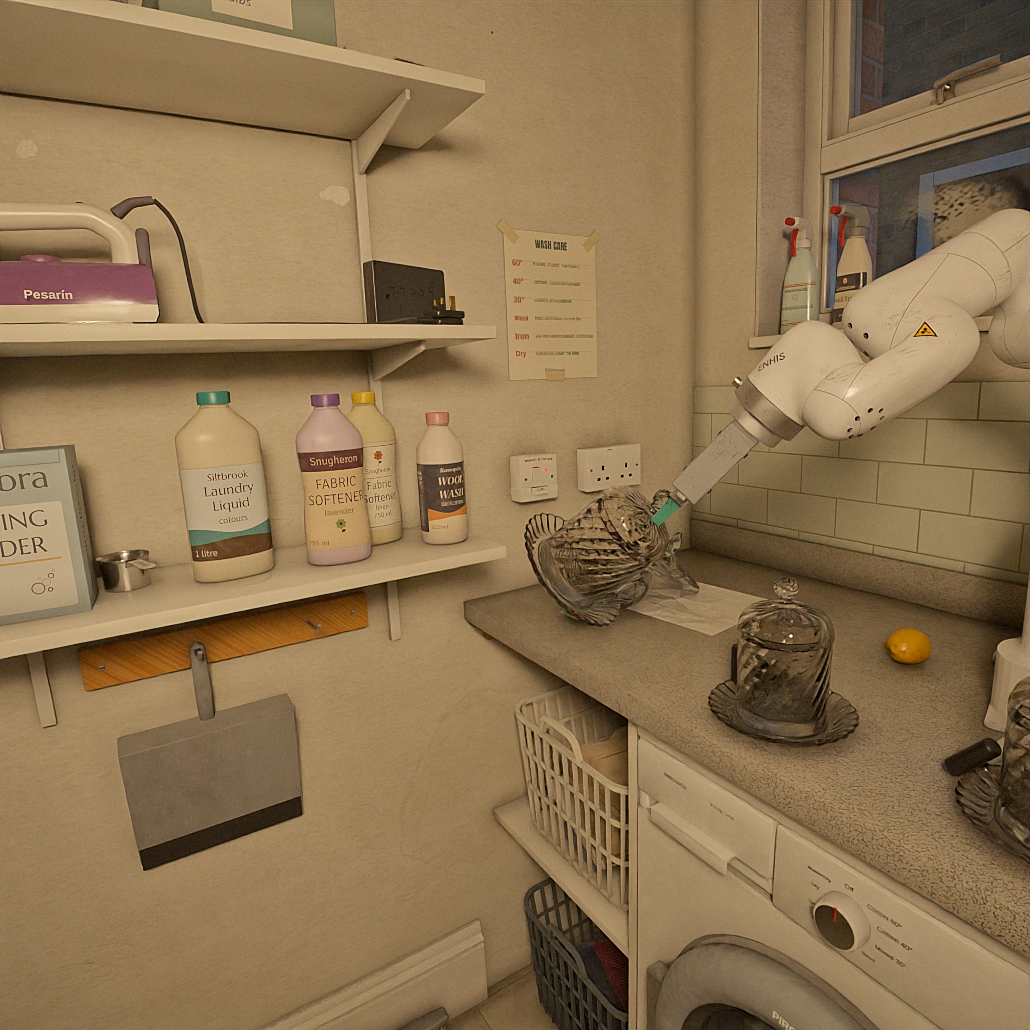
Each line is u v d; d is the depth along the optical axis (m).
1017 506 0.947
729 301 1.350
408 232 1.063
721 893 0.772
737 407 0.651
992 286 0.584
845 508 1.185
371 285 0.926
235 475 0.825
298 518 1.034
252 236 0.940
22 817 0.883
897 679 0.827
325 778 1.120
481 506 1.211
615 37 1.223
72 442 0.858
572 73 1.184
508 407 1.212
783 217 1.297
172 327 0.695
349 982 1.201
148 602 0.764
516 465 1.209
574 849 1.189
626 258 1.310
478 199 1.121
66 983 0.940
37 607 0.714
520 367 1.212
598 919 1.035
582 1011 1.175
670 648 0.960
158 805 0.935
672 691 0.827
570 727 1.407
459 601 1.214
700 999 0.764
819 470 1.220
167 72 0.741
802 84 1.275
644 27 1.255
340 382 1.039
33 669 0.858
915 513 1.078
